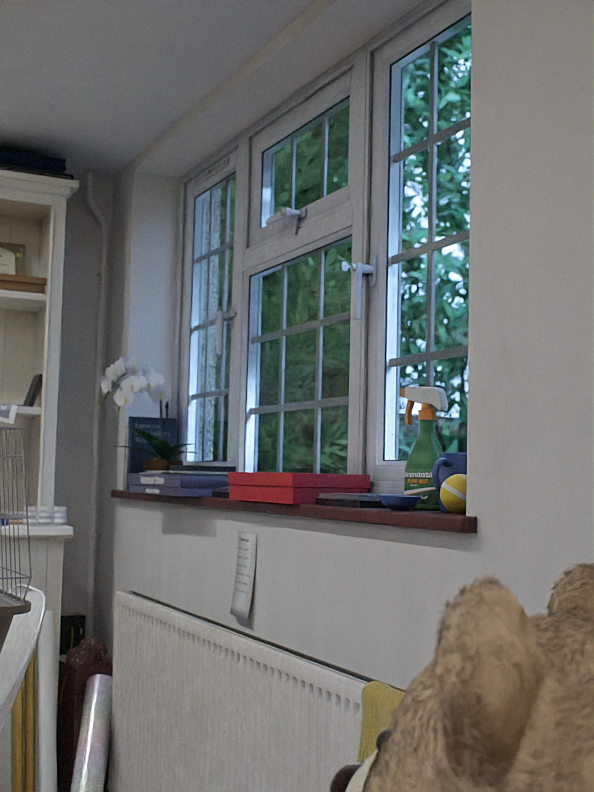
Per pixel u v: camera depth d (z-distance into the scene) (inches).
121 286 132.61
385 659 70.10
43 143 124.94
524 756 36.06
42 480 120.63
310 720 72.43
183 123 114.39
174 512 109.69
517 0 61.04
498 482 60.10
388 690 63.32
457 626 35.67
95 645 119.77
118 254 134.74
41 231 132.41
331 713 69.59
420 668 66.23
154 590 114.11
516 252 59.81
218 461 117.81
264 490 84.91
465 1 77.23
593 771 35.67
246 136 113.27
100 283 135.51
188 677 94.01
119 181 136.37
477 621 35.64
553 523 55.59
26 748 108.71
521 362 58.83
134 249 129.65
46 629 112.12
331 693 69.76
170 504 110.97
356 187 89.91
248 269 110.90
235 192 116.51
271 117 107.52
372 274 86.90
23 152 124.07
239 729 83.10
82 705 118.49
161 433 123.05
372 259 87.05
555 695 37.47
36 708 113.29
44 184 122.08
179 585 107.06
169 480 100.92
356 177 90.01
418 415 73.34
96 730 112.42
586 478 53.49
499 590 37.33
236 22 90.19
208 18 89.52
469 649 35.07
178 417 129.11
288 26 90.49
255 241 110.43
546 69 58.27
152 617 104.29
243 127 112.89
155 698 101.79
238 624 92.79
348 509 73.59
